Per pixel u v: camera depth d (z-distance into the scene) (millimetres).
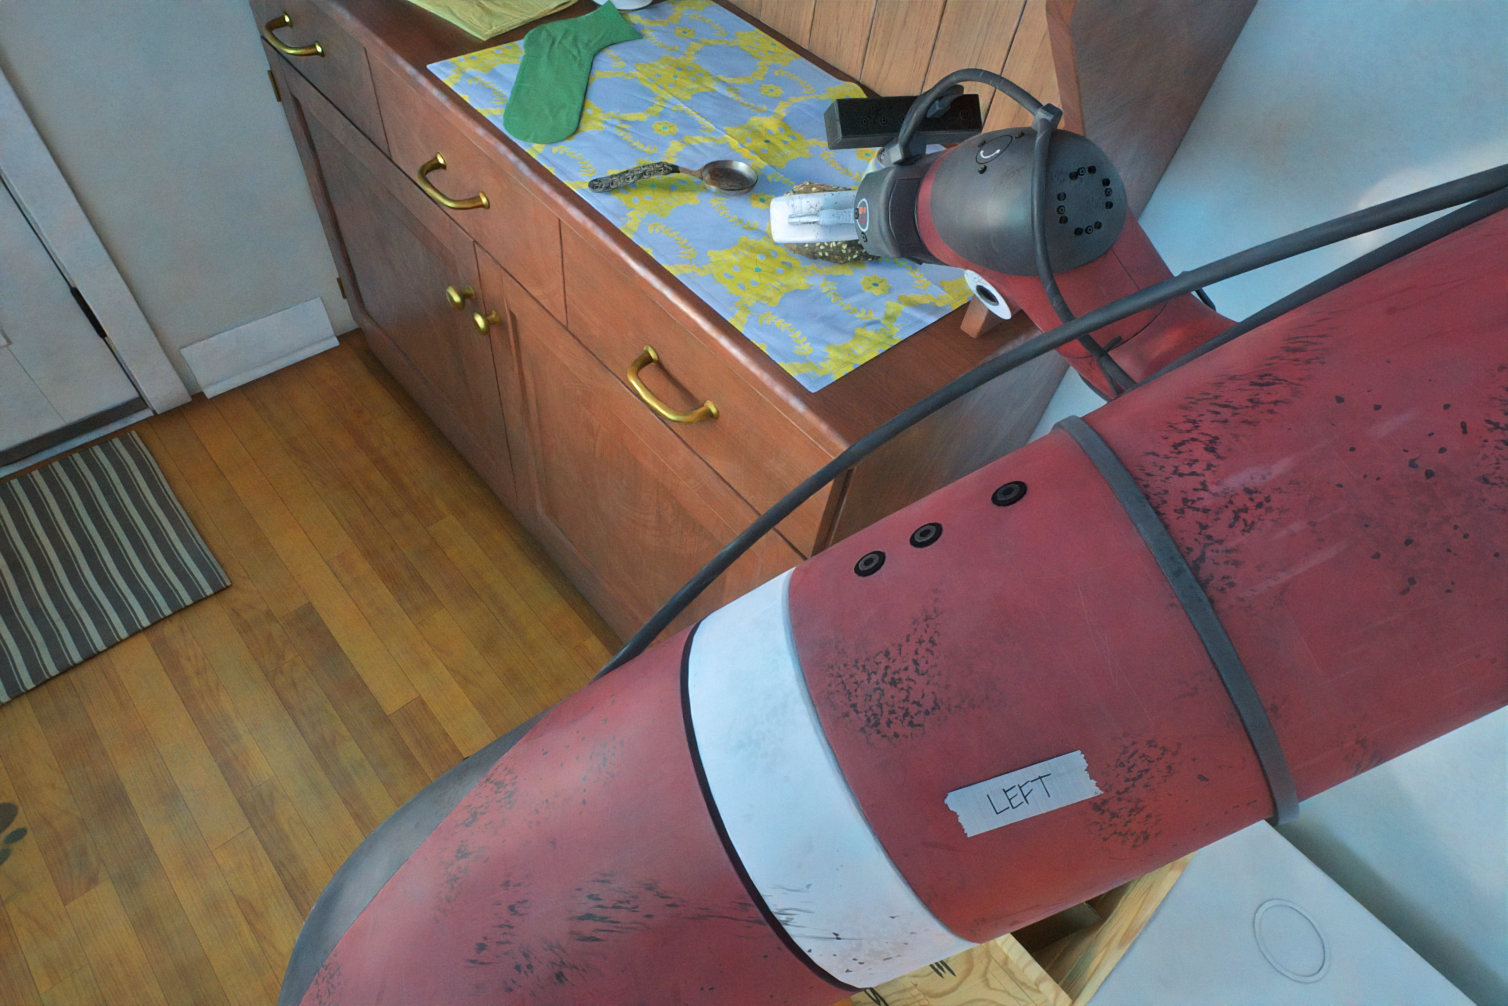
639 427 985
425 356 1511
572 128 904
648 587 1229
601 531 1263
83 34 1240
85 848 1212
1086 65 573
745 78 1015
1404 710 159
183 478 1603
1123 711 167
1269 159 765
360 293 1659
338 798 1291
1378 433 160
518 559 1578
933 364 748
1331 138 722
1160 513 172
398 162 1146
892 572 198
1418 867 1009
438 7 1027
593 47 1013
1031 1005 778
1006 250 513
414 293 1380
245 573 1499
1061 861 179
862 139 657
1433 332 166
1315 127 727
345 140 1265
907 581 193
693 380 838
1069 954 894
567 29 1033
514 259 1017
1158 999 922
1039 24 841
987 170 512
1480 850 939
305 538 1555
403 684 1410
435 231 1169
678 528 1045
